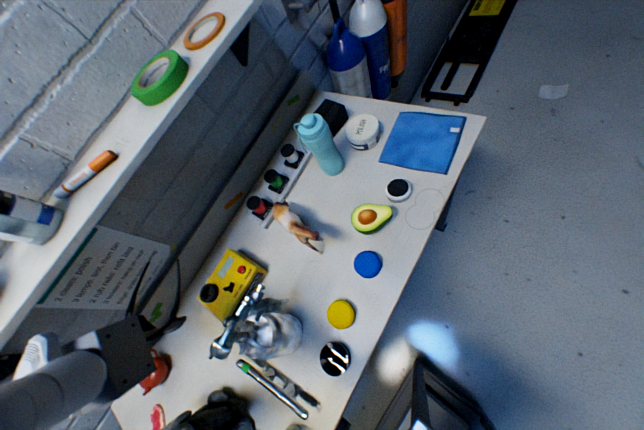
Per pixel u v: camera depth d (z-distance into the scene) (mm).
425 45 1700
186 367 699
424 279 1379
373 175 716
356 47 837
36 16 385
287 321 564
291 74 841
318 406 548
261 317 513
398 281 586
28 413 256
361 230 616
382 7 873
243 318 433
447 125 679
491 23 1798
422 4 1429
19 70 391
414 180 666
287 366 603
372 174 719
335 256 665
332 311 585
